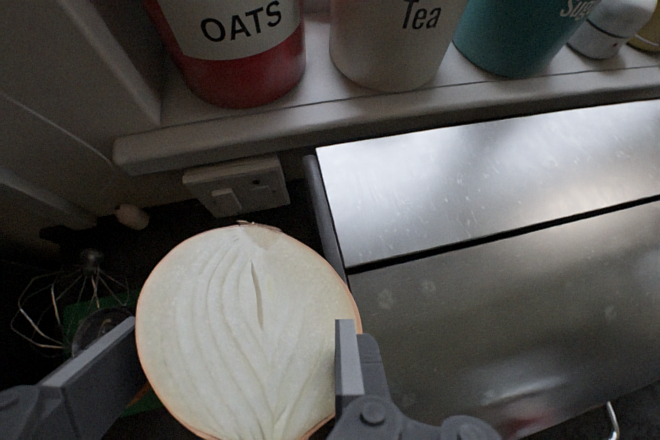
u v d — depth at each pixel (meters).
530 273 0.174
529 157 0.197
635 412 0.309
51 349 0.331
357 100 0.242
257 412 0.084
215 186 0.258
